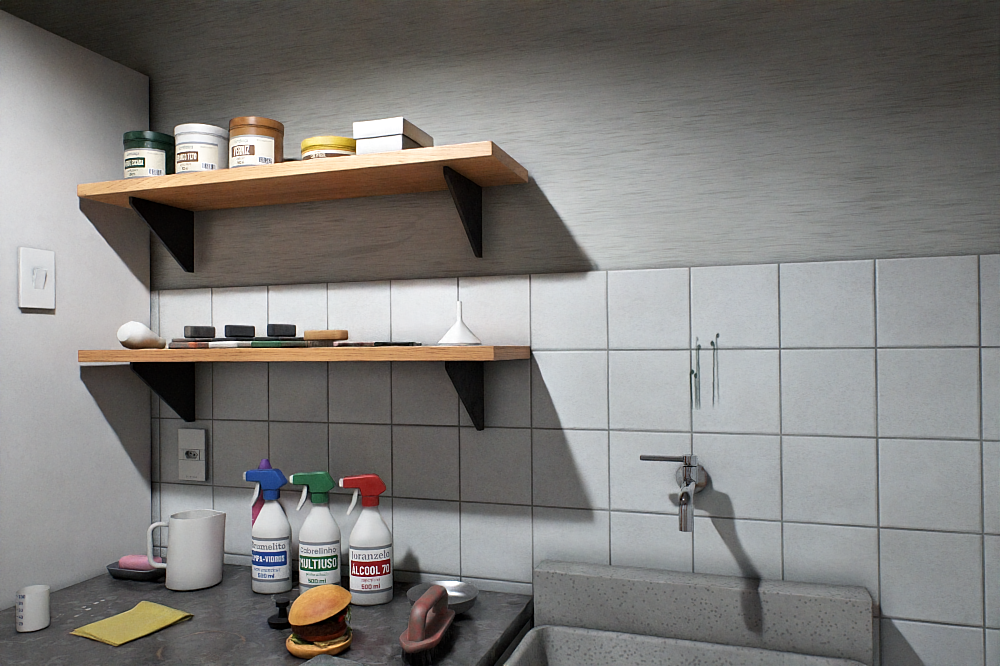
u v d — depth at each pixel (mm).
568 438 1395
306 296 1583
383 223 1533
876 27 1236
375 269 1538
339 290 1557
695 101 1330
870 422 1228
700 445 1317
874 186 1235
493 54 1456
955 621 1187
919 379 1205
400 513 1508
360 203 1550
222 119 1666
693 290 1322
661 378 1339
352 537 1365
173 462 1695
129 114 1661
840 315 1244
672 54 1344
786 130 1280
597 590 1304
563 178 1409
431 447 1486
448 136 1486
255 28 1638
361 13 1552
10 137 1388
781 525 1272
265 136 1446
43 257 1441
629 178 1368
